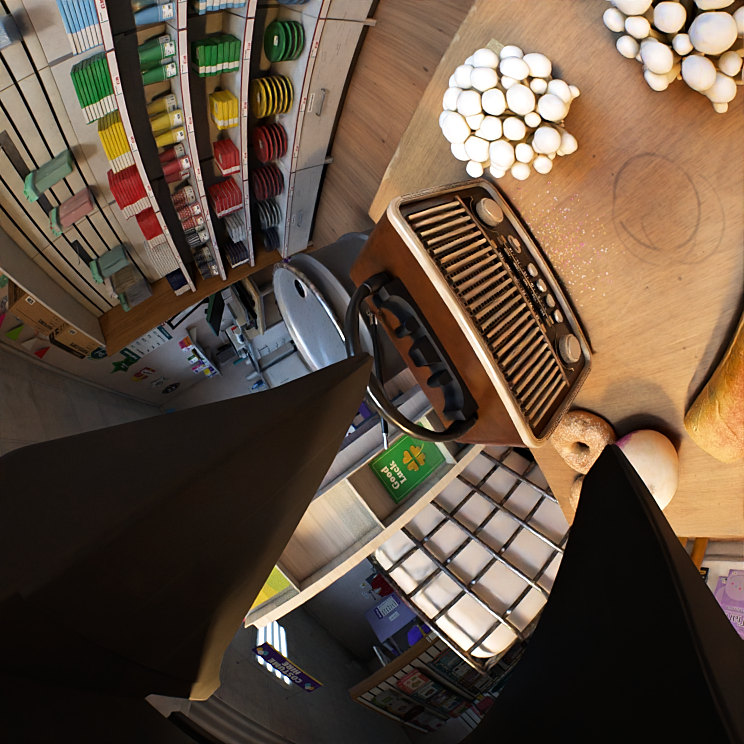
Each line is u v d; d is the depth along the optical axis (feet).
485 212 0.639
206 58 2.070
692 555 1.721
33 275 3.017
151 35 1.513
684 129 0.209
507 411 0.572
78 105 1.664
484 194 0.695
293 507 0.169
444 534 4.097
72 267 4.143
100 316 6.042
